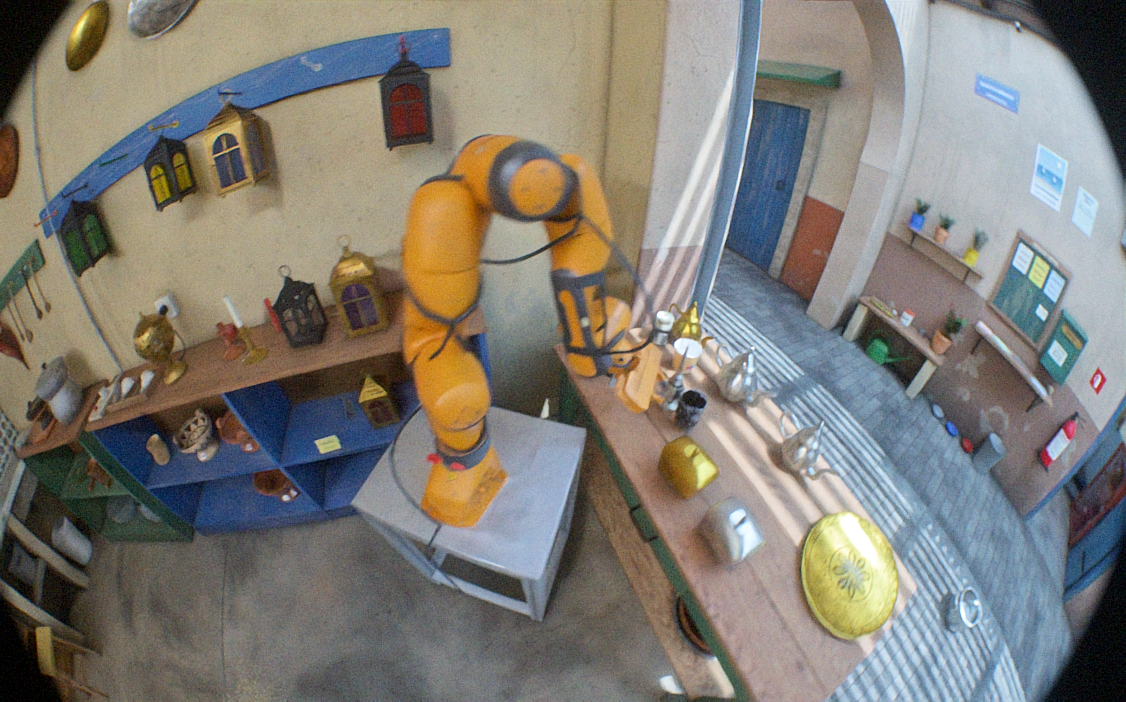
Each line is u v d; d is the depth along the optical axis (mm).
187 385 743
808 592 502
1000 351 1095
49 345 427
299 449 1089
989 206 1033
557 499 741
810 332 2641
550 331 1527
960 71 719
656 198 942
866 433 1752
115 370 736
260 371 811
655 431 876
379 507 698
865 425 1801
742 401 956
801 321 2775
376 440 1155
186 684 489
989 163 887
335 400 1291
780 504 691
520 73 829
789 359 2344
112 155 356
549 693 883
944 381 1776
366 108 747
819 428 686
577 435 880
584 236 508
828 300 2580
